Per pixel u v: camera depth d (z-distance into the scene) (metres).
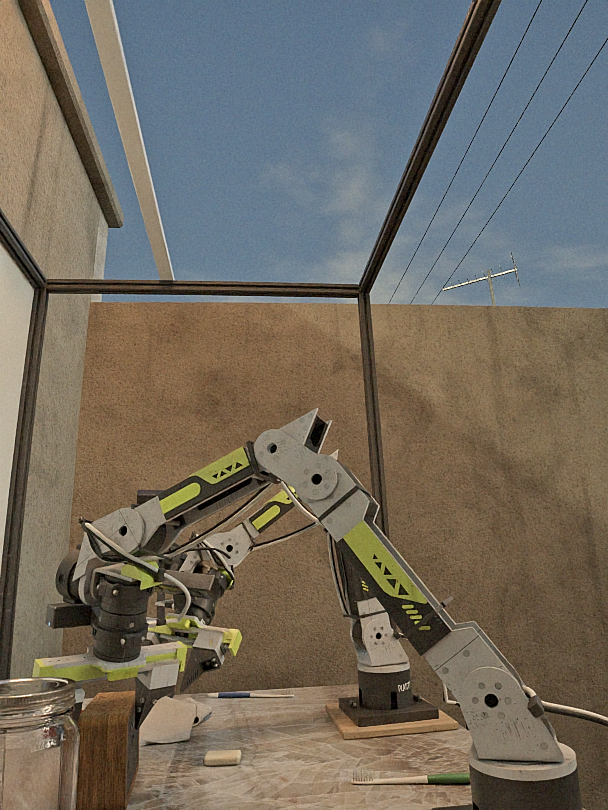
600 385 2.230
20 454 1.260
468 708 0.460
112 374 2.042
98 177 2.102
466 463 2.071
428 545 1.963
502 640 1.885
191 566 0.868
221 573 0.885
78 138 1.902
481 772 0.445
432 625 0.490
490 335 2.250
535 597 1.942
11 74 1.381
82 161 2.013
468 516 2.009
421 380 2.157
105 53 0.787
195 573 0.806
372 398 1.405
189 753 0.778
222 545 0.893
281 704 1.054
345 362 2.149
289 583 1.877
